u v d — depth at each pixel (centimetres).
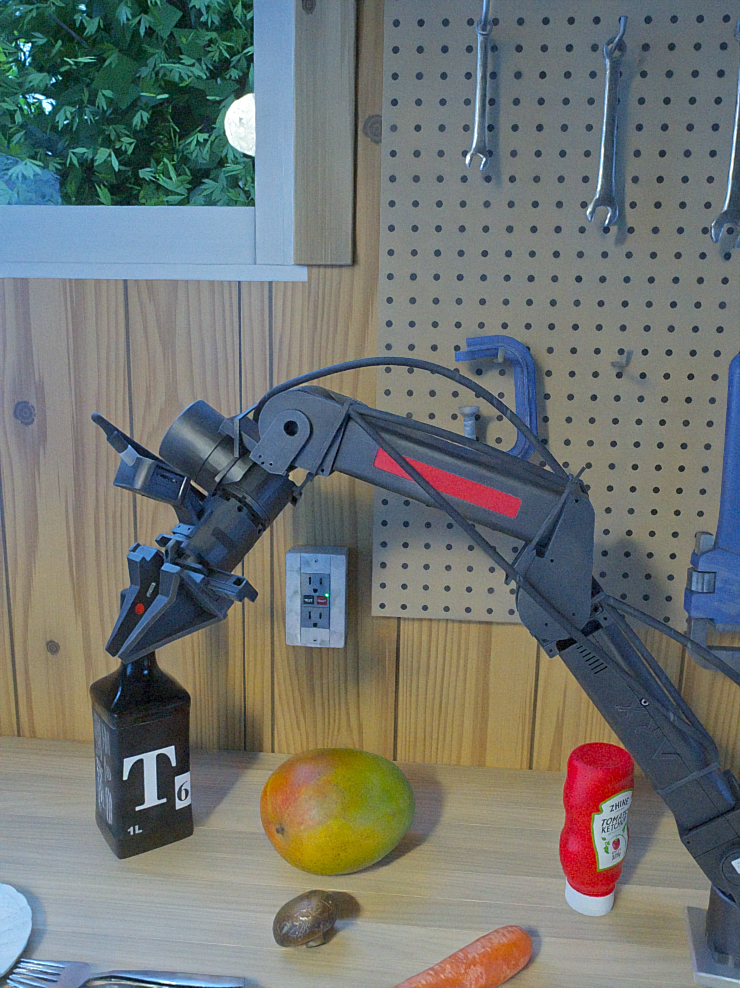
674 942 74.7
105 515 101.5
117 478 65.4
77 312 96.7
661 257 87.0
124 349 97.0
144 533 101.5
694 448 90.7
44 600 104.6
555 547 64.4
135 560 68.5
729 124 83.8
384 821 79.5
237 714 105.4
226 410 97.4
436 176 87.4
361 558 99.6
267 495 70.3
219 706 105.4
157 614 64.6
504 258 88.5
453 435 63.5
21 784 97.8
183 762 86.2
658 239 86.7
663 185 85.5
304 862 78.8
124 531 101.7
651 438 90.9
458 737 103.2
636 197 86.0
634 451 91.4
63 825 90.2
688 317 88.0
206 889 80.5
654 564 93.8
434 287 89.8
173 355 96.6
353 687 103.1
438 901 79.4
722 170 84.7
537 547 73.0
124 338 96.8
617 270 87.7
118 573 102.9
